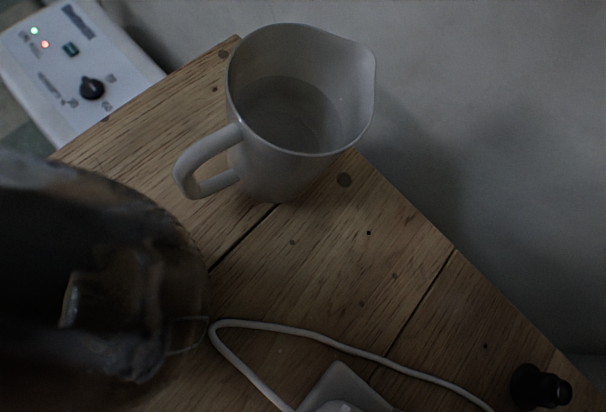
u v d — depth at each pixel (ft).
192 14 1.936
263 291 0.908
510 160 1.211
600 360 1.542
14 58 1.964
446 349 1.013
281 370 0.857
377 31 1.220
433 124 1.333
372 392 0.867
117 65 2.175
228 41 1.129
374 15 1.184
